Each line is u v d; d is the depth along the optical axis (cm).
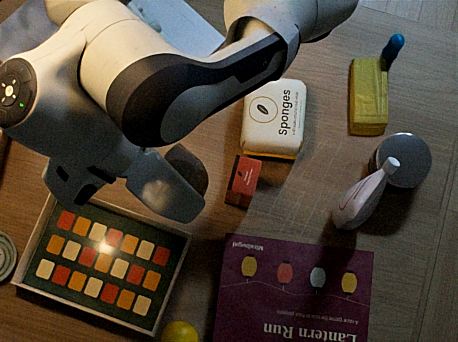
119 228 133.6
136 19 77.8
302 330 128.6
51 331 129.5
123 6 79.6
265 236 135.4
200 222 135.4
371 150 140.4
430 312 204.8
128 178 90.4
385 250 136.0
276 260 131.2
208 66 75.5
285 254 131.5
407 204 138.3
